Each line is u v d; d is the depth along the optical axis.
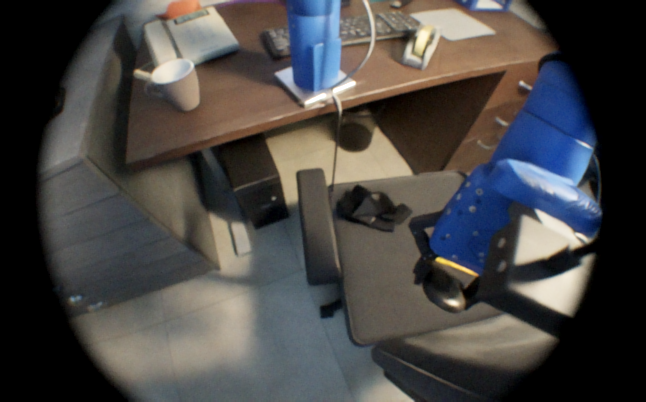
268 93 0.509
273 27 0.676
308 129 1.489
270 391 0.809
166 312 0.943
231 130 0.452
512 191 0.154
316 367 0.854
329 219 0.434
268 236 1.125
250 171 0.873
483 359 0.182
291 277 1.029
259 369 0.847
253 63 0.572
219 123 0.462
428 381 0.194
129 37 0.750
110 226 0.530
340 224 0.656
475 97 0.804
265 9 0.753
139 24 0.746
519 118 0.185
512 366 0.145
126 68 0.673
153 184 0.653
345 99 0.500
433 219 0.264
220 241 1.111
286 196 1.238
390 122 1.358
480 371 0.162
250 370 0.845
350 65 0.566
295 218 1.173
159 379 0.809
